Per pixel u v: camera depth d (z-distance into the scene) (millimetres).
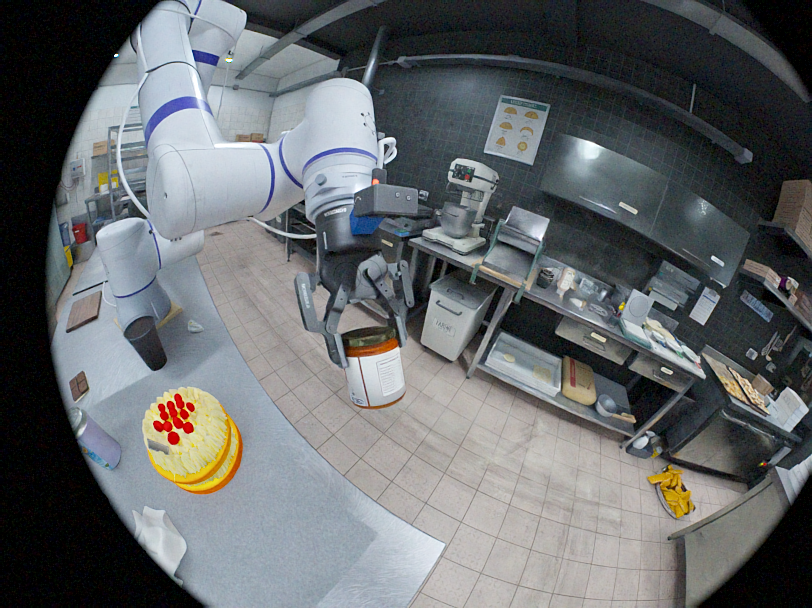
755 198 754
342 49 1899
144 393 181
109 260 158
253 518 155
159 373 239
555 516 822
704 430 866
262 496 195
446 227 1540
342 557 164
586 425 1487
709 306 1202
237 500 165
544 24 1017
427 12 1163
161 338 304
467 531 732
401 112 1972
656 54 739
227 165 148
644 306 1184
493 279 1350
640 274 1483
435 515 789
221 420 219
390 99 1971
